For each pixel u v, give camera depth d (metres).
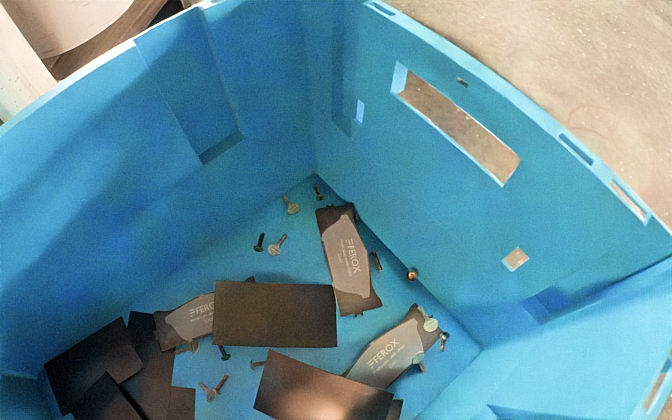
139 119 0.256
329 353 0.397
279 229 0.473
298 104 0.382
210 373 0.381
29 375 0.344
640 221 0.145
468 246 0.299
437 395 0.370
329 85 0.333
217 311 0.390
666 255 0.148
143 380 0.367
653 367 0.112
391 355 0.380
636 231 0.150
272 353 0.373
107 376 0.359
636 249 0.166
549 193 0.192
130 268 0.372
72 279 0.311
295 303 0.414
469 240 0.293
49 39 0.444
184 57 0.259
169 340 0.382
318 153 0.464
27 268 0.256
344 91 0.348
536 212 0.210
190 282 0.436
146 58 0.235
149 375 0.371
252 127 0.359
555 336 0.240
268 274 0.443
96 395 0.342
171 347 0.378
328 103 0.357
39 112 0.188
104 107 0.226
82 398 0.337
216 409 0.361
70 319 0.346
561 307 0.256
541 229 0.214
